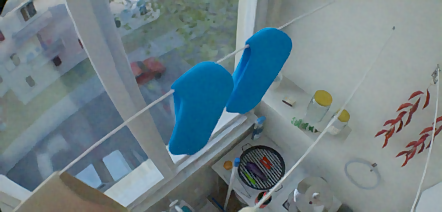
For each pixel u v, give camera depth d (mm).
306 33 827
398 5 456
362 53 674
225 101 368
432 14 370
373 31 587
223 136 1300
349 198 1196
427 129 531
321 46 808
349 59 736
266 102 987
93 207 295
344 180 1150
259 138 1578
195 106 347
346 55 737
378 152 841
